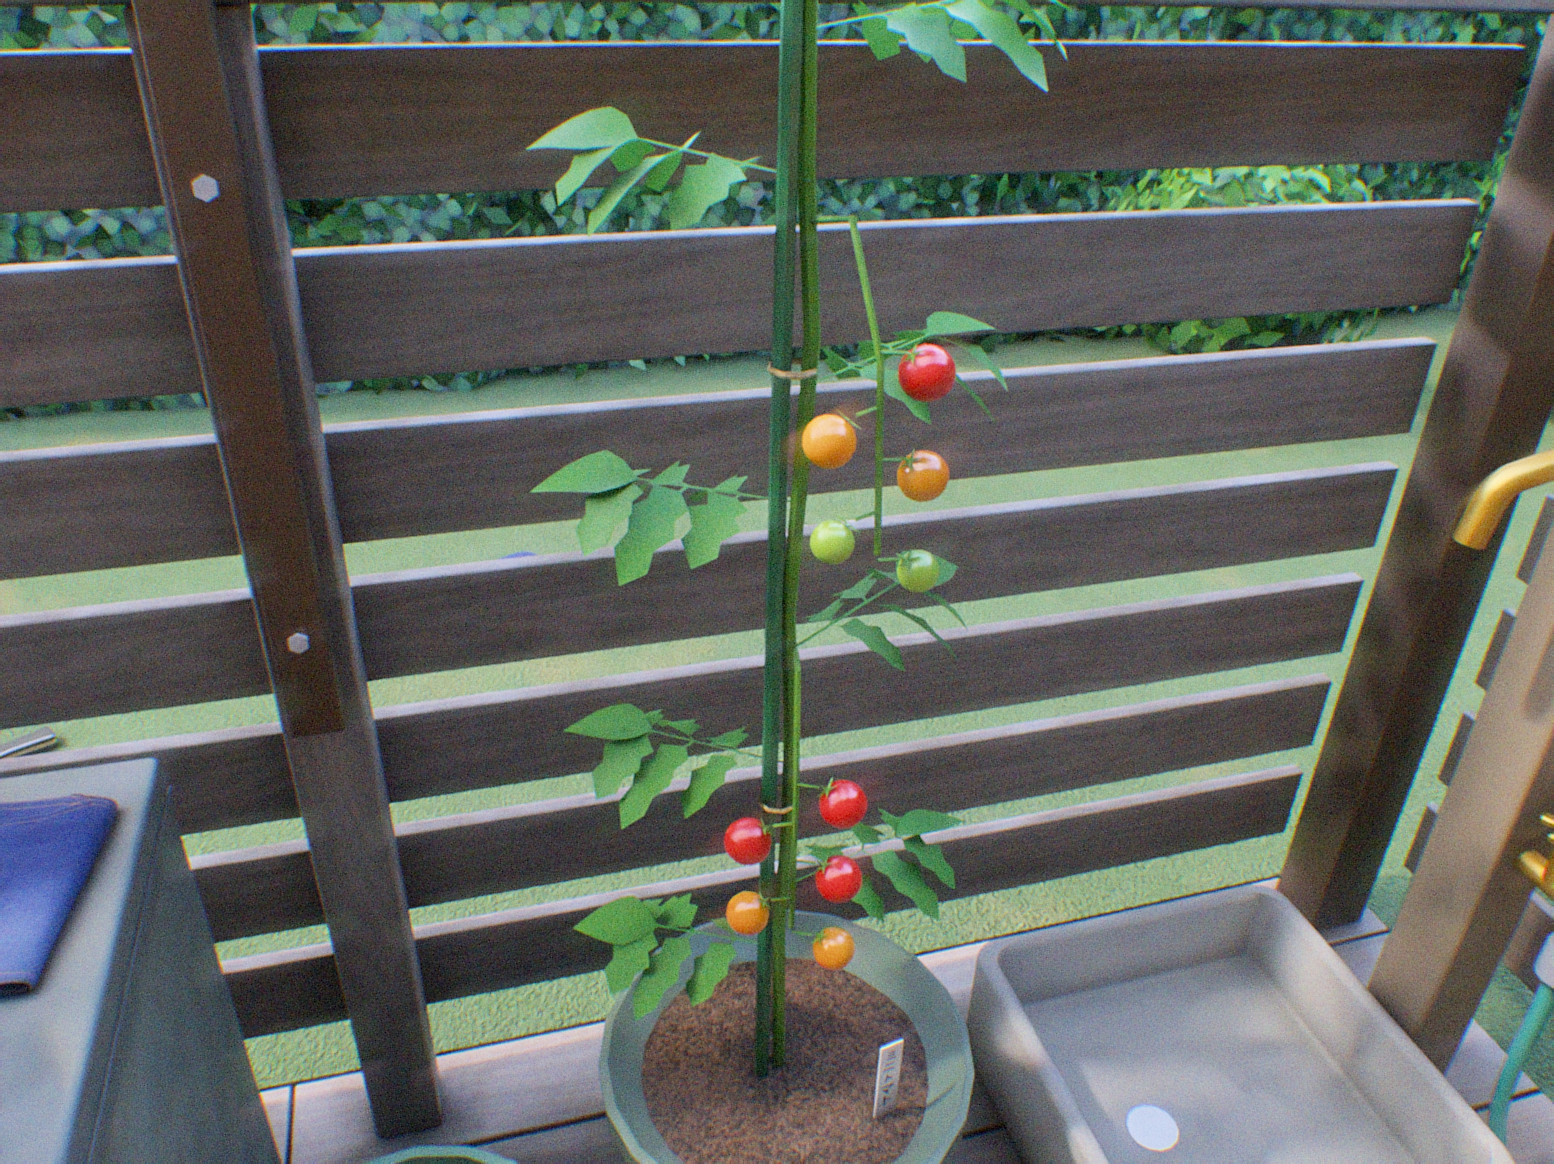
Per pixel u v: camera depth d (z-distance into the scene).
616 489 0.714
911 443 1.045
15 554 0.875
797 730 0.745
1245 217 1.027
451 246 0.859
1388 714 1.306
